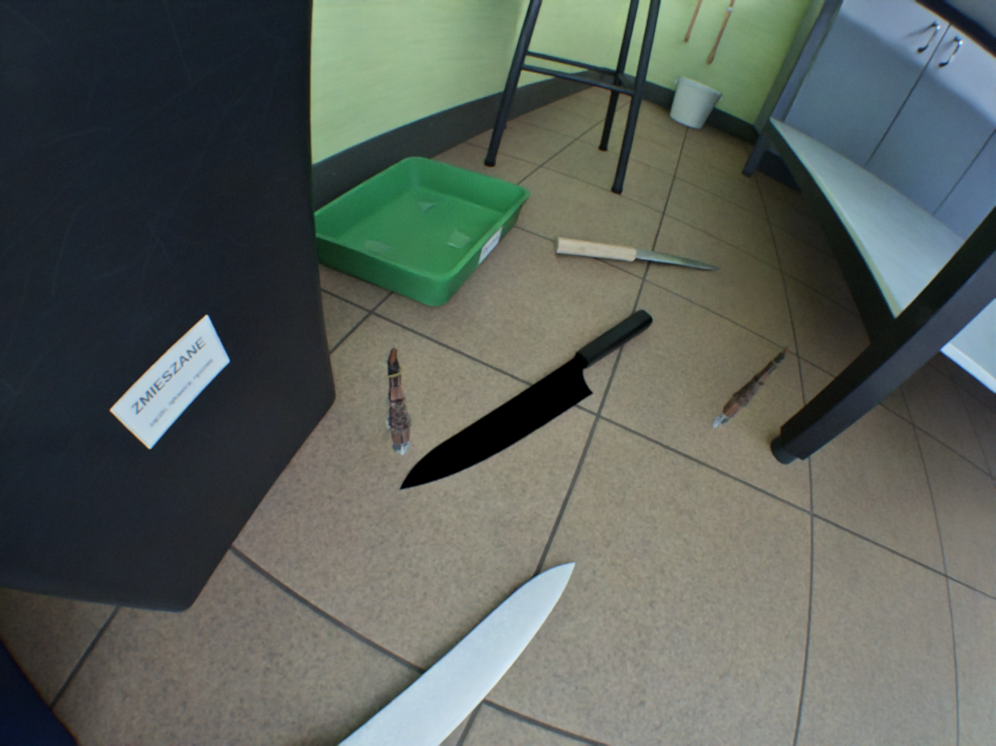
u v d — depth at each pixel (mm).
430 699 238
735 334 580
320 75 419
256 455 275
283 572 278
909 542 392
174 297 152
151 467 170
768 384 524
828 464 452
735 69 1436
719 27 1330
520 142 924
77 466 122
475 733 234
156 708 185
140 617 221
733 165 1258
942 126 813
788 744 240
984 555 393
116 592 157
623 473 395
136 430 153
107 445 137
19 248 74
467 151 830
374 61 489
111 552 150
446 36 597
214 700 204
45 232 81
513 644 278
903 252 426
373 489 339
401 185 640
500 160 824
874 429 516
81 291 103
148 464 167
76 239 94
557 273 584
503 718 244
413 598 290
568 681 268
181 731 182
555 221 683
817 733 245
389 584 293
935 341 253
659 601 318
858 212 480
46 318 92
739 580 339
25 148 63
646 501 380
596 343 477
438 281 450
